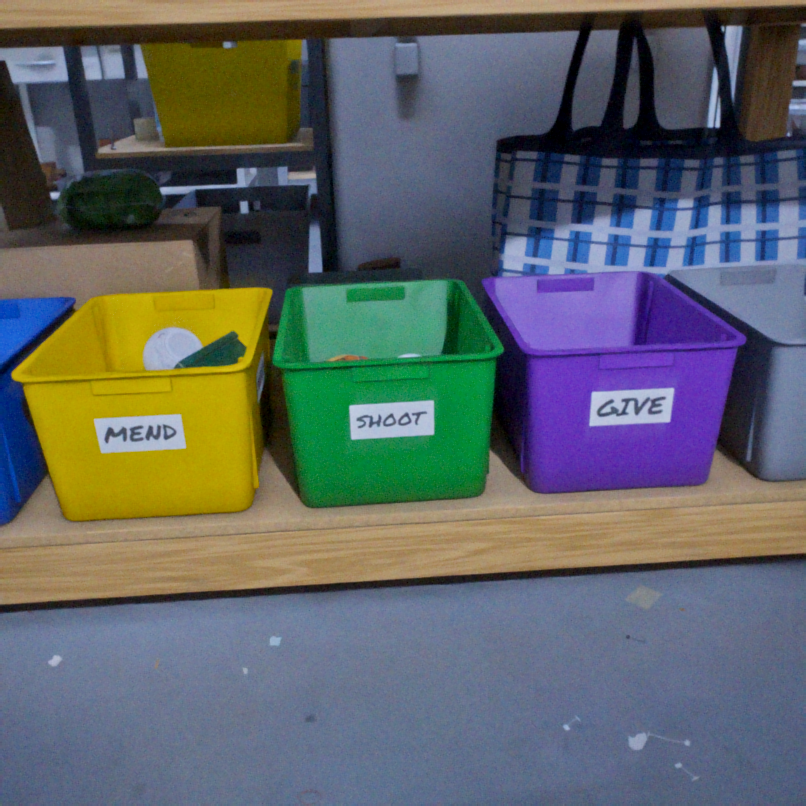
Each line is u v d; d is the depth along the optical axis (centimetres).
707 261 142.9
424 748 94.4
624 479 115.2
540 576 124.9
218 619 117.5
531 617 115.9
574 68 164.0
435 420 109.1
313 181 385.3
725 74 134.2
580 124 187.5
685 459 114.4
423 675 105.6
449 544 114.4
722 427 127.3
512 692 102.3
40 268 138.4
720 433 128.2
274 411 146.2
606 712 98.8
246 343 141.7
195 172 423.6
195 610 119.6
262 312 125.7
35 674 107.9
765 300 145.0
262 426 128.0
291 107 196.1
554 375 107.4
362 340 142.8
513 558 116.1
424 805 87.2
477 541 114.6
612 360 106.7
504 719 98.2
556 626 113.9
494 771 91.1
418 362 105.0
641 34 156.6
